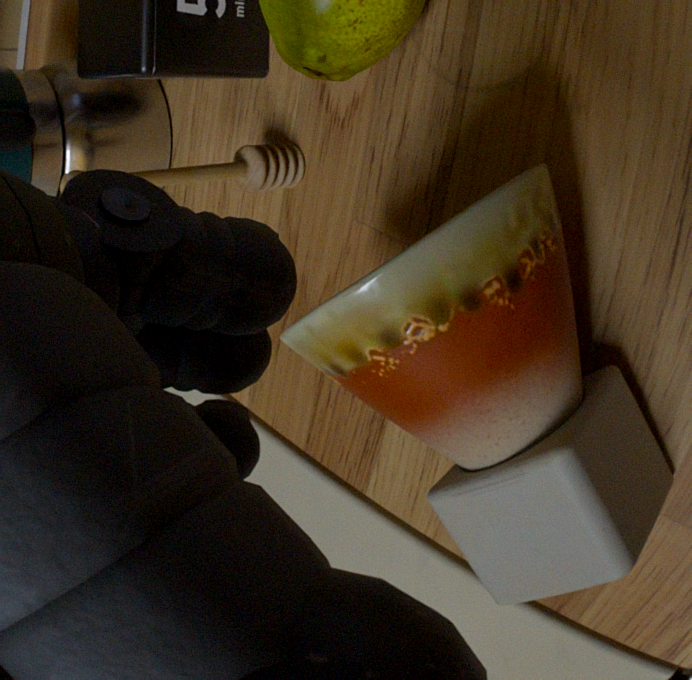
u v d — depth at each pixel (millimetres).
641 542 150
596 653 189
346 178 289
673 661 160
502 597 172
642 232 195
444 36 248
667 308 188
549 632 209
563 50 213
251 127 332
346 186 290
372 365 172
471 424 170
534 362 167
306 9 210
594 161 207
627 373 198
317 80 298
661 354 189
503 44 230
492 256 162
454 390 167
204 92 358
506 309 164
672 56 183
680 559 172
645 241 194
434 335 163
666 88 186
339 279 296
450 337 163
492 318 163
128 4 282
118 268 59
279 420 331
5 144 272
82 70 316
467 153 245
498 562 171
